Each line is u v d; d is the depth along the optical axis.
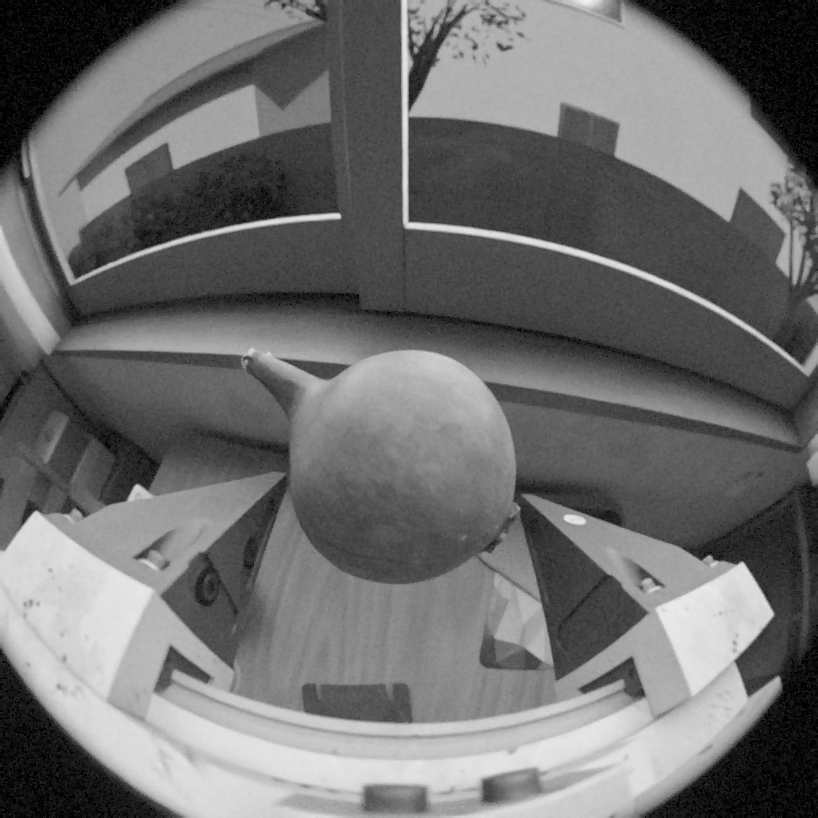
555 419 0.315
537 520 0.084
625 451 0.337
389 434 0.064
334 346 0.304
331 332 0.318
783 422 0.235
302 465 0.073
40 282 0.273
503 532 0.088
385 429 0.064
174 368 0.364
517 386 0.272
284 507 0.403
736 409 0.254
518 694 0.242
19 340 0.222
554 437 0.341
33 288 0.256
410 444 0.063
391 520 0.062
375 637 0.300
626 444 0.325
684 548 0.741
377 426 0.065
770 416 0.244
